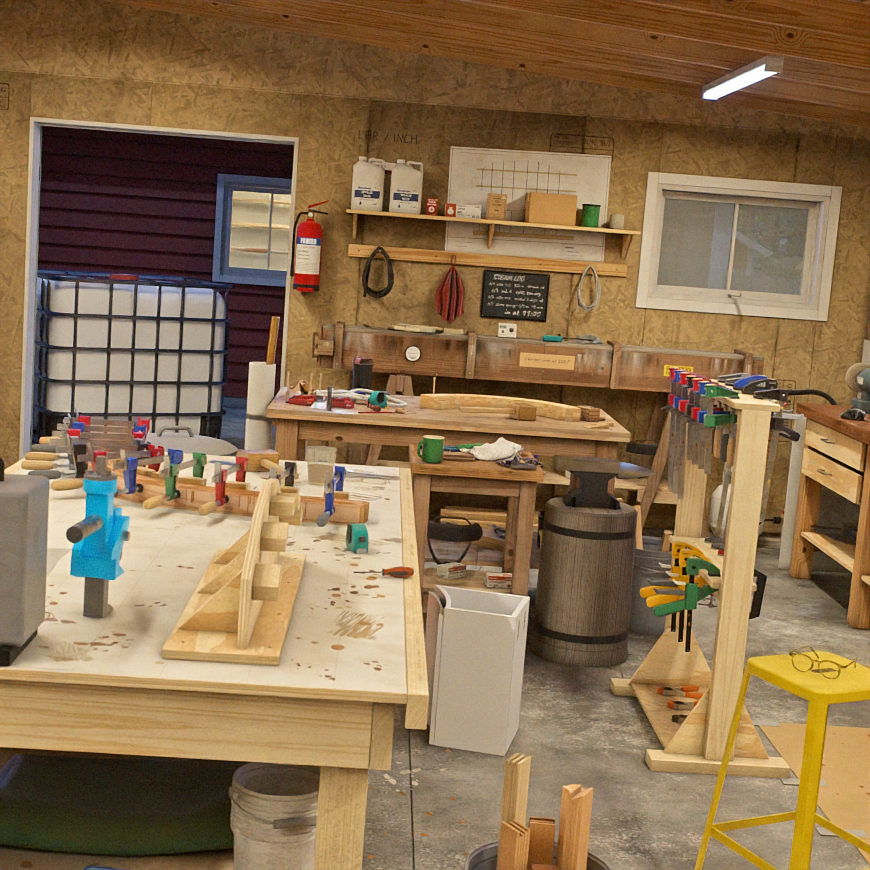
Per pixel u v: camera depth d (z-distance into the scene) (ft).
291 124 25.614
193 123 25.559
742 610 14.109
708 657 18.460
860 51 18.818
